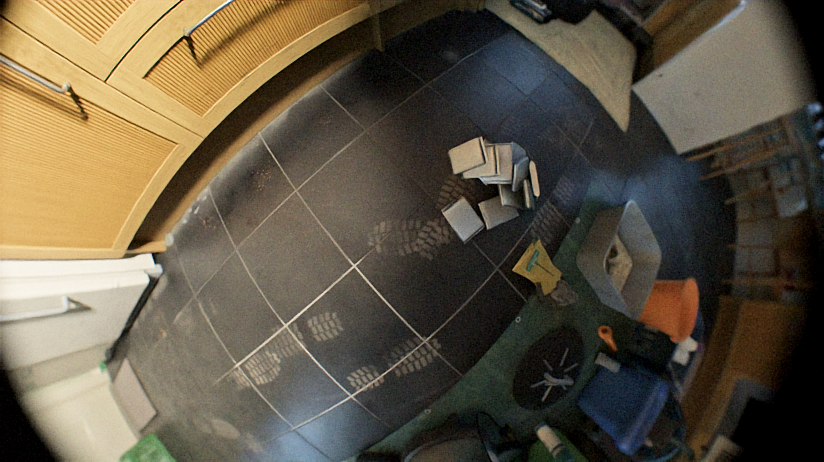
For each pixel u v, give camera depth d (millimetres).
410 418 365
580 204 509
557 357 369
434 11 682
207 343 401
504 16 724
